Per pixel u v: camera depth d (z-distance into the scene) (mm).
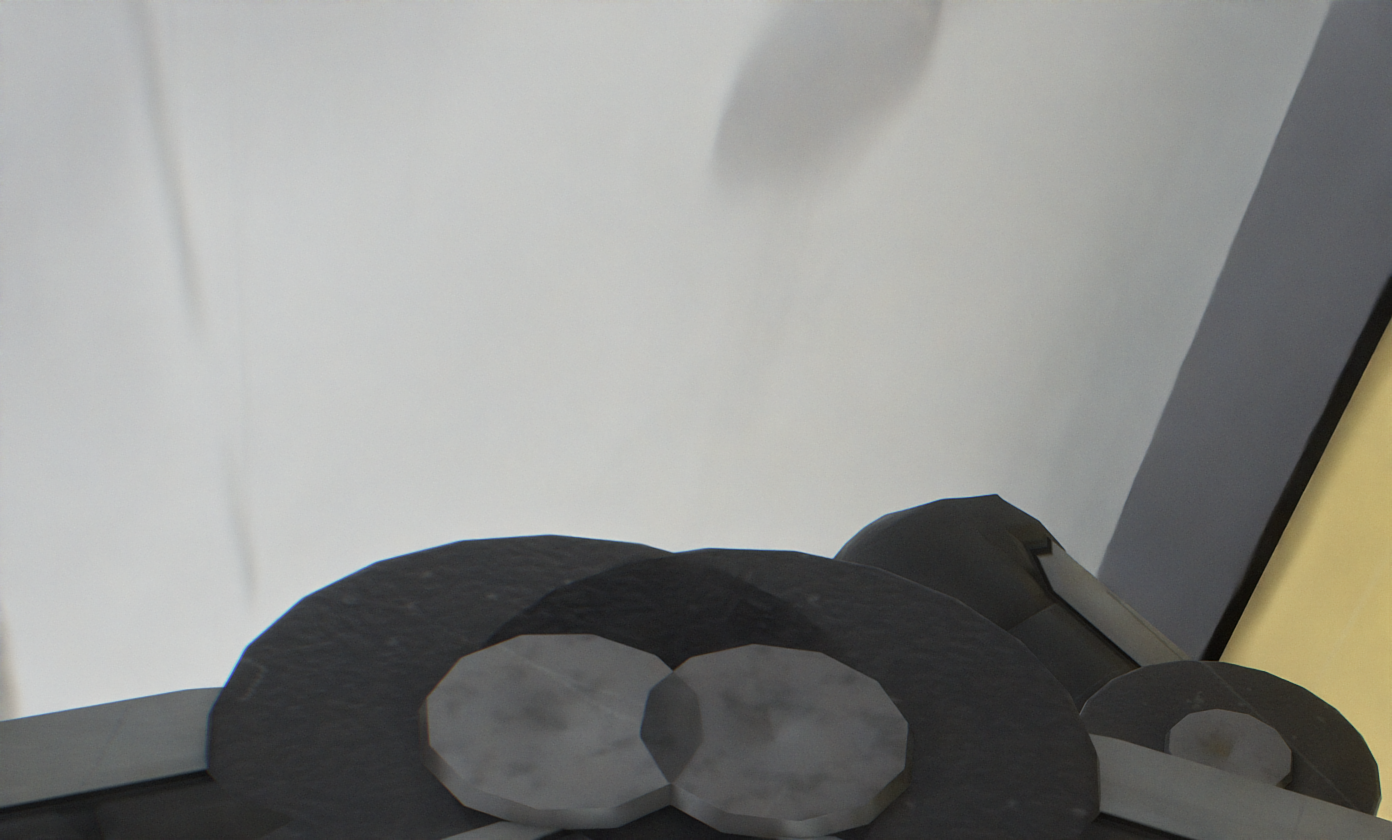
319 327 133
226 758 62
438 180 131
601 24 132
